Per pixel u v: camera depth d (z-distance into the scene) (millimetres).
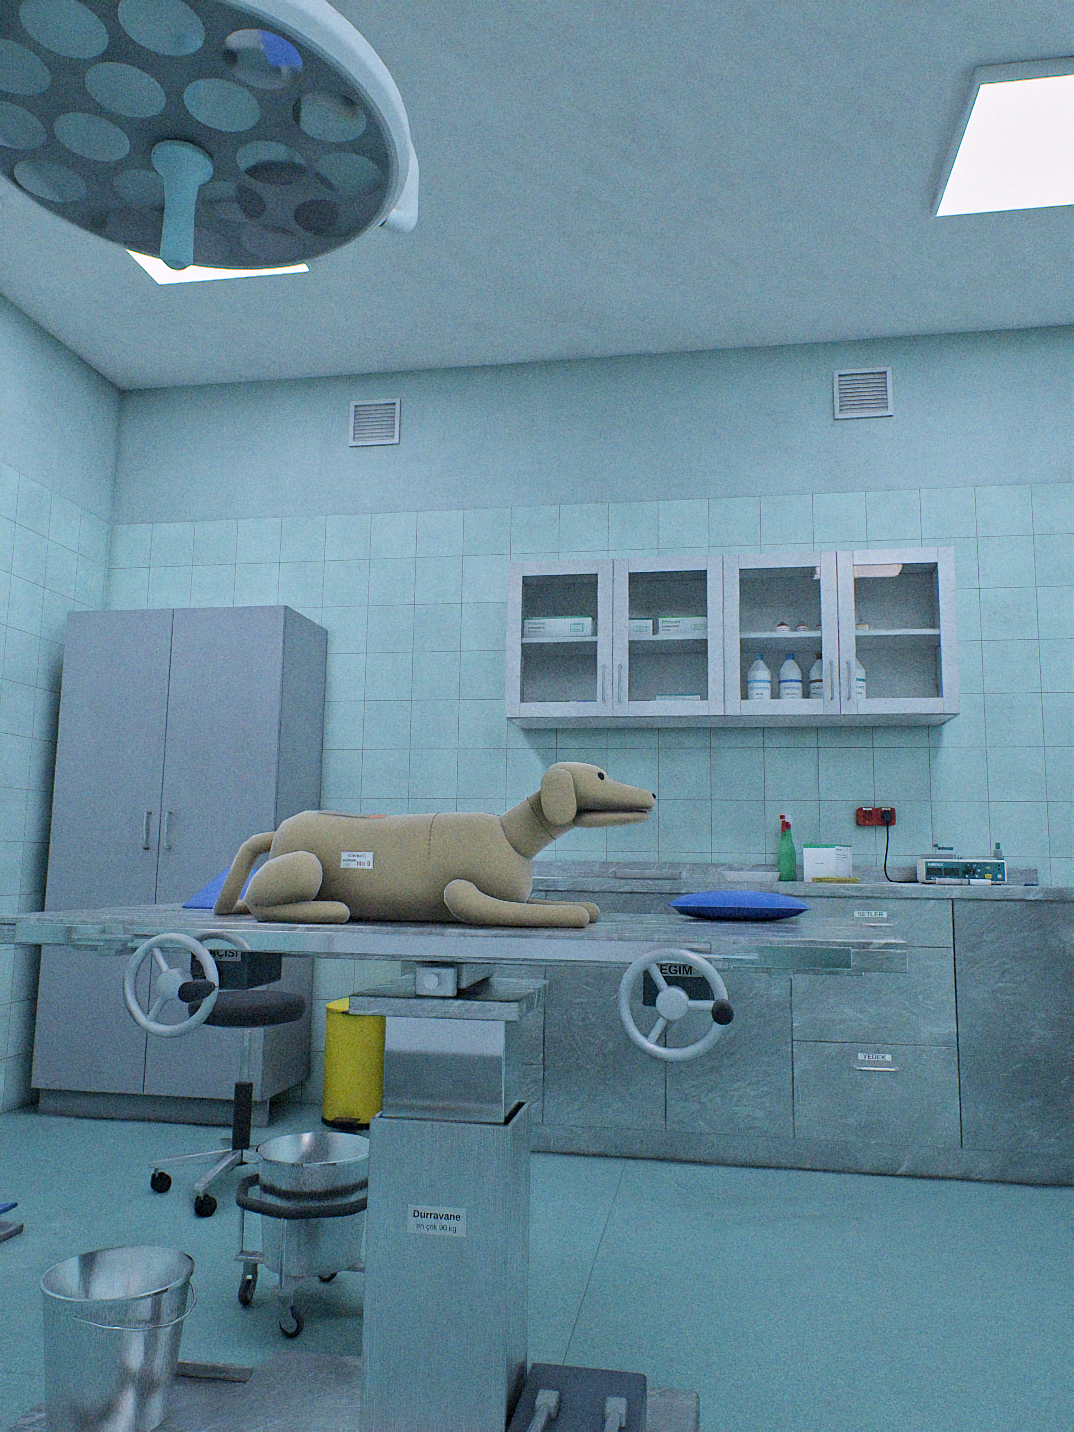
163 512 4596
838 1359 2043
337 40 1120
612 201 3319
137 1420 1633
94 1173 3167
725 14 2584
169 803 3905
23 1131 3635
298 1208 2120
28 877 4037
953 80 2788
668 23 2614
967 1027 3252
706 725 3993
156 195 1367
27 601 4045
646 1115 3382
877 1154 3302
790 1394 1905
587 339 4195
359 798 4253
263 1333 2116
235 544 4505
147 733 3960
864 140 3023
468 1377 1523
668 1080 3385
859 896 3332
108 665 4027
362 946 1415
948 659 3633
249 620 3950
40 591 4124
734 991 3387
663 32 2642
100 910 1749
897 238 3490
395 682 4294
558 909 1475
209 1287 2339
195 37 1103
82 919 1516
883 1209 2948
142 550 4580
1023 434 3999
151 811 3913
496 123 2977
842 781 3933
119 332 4198
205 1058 3747
